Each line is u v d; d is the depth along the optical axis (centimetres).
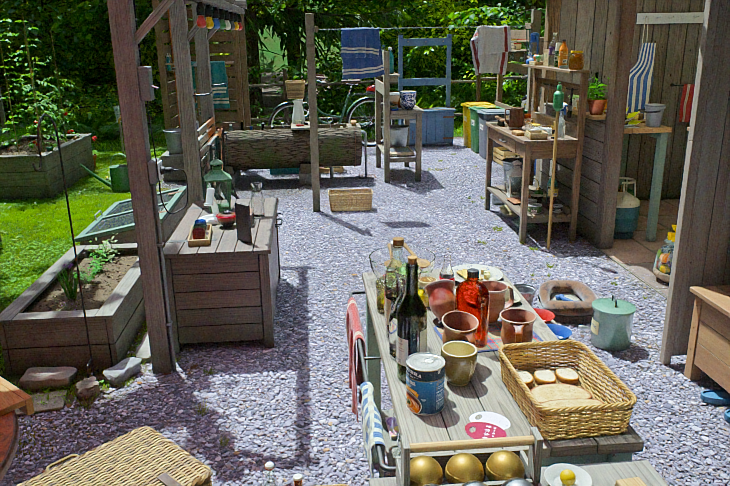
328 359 339.2
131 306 359.7
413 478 122.0
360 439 272.3
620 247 503.2
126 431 279.5
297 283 445.6
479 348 179.5
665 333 323.1
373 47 591.1
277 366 333.1
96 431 281.6
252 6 1259.6
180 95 418.3
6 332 321.0
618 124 473.2
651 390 306.1
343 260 485.2
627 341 340.8
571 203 512.8
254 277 339.3
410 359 151.2
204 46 495.1
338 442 271.4
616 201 490.4
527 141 492.1
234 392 308.6
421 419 147.4
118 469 191.3
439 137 954.2
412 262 155.7
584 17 586.4
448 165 829.4
